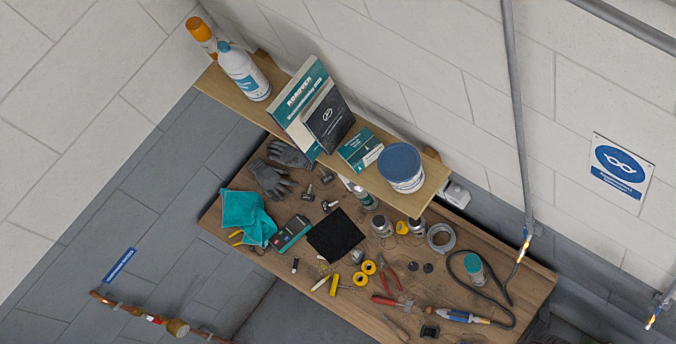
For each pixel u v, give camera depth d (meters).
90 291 2.297
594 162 1.450
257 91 2.011
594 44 1.063
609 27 1.001
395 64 1.609
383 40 1.522
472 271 2.275
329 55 1.820
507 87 1.375
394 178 1.861
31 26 1.656
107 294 2.369
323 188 2.595
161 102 2.137
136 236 2.354
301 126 1.855
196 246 2.675
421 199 1.968
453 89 1.543
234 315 3.202
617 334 2.904
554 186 1.731
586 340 2.732
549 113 1.372
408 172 1.870
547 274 2.435
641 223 1.617
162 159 2.270
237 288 3.101
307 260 2.515
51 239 2.044
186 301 2.809
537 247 2.370
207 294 2.916
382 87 1.806
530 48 1.185
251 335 3.301
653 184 1.390
